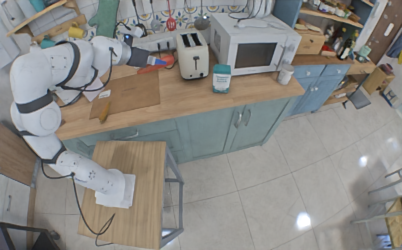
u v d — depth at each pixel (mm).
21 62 151
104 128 710
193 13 894
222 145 1256
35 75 176
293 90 838
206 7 875
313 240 987
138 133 848
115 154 646
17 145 1070
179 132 935
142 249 1024
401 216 572
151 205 529
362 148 1458
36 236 911
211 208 1236
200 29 1003
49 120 219
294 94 837
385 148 1412
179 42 784
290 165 1424
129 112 759
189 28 979
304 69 1044
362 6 746
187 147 1128
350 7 833
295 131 1647
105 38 346
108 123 723
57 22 654
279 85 860
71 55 245
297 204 1200
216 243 1065
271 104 919
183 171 1431
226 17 814
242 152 1528
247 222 1153
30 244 814
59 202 1179
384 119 1711
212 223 1162
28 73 163
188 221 1175
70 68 251
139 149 661
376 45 1342
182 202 1151
